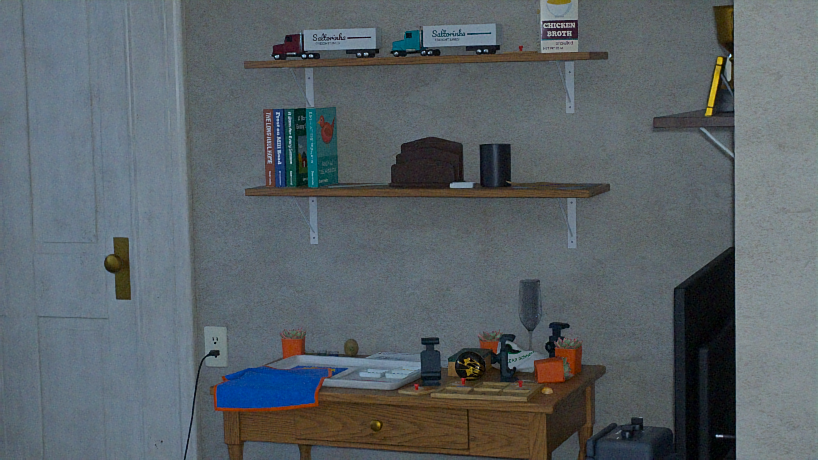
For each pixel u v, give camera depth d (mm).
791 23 2624
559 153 4087
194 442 4519
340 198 4315
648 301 4042
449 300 4232
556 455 4169
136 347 4573
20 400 4781
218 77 4408
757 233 2677
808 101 2626
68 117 4631
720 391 3371
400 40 4110
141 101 4483
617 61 4010
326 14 4276
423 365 3878
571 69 4051
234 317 4464
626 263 4053
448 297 4232
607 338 4090
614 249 4060
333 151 4260
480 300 4202
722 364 3393
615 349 4085
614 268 4065
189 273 4473
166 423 4557
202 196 4462
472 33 4017
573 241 4093
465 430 3725
